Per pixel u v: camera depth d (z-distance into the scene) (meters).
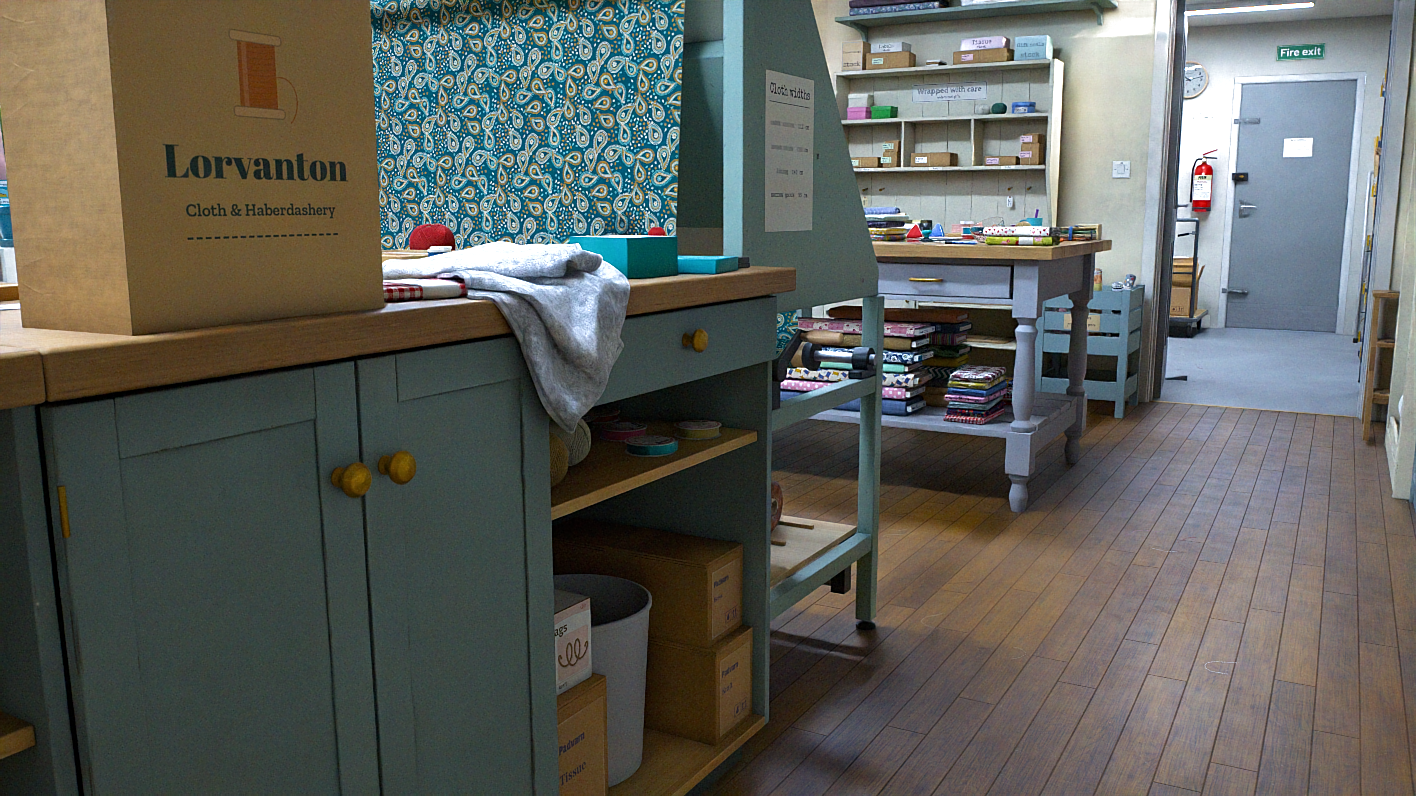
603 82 2.171
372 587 1.119
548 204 2.255
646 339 1.523
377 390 1.103
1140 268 5.732
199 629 0.952
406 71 2.422
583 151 2.205
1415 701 2.263
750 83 1.922
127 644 0.889
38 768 0.874
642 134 2.134
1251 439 4.874
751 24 1.908
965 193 6.033
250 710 1.005
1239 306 9.349
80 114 0.870
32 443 0.827
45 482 1.415
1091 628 2.680
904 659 2.502
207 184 0.925
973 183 6.003
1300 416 5.414
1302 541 3.371
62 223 0.898
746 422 1.931
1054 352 5.883
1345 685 2.345
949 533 3.474
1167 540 3.390
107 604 0.871
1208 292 9.442
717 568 1.881
